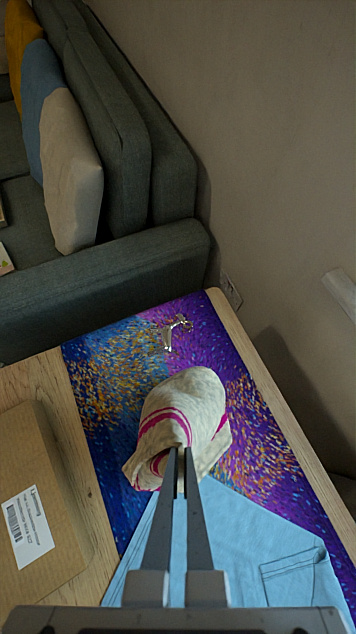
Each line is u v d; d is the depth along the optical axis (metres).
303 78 0.357
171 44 0.641
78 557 0.322
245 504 0.383
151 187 0.716
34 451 0.370
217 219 0.776
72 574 0.315
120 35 0.942
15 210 1.012
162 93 0.799
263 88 0.429
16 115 1.268
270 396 0.453
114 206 0.749
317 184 0.403
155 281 0.814
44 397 0.439
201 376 0.397
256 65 0.424
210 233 0.864
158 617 0.079
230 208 0.681
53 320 0.759
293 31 0.343
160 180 0.666
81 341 0.476
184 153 0.669
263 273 0.650
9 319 0.677
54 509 0.342
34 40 0.870
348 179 0.353
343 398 0.539
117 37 0.979
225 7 0.436
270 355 0.787
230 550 0.360
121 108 0.601
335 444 0.632
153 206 0.778
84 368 0.460
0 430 0.379
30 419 0.387
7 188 1.047
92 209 0.700
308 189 0.423
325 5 0.296
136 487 0.365
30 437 0.377
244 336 0.499
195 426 0.252
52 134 0.669
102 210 0.882
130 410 0.435
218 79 0.527
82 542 0.338
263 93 0.433
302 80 0.359
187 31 0.560
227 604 0.089
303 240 0.478
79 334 0.915
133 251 0.738
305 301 0.538
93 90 0.659
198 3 0.493
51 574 0.314
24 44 0.923
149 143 0.624
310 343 0.576
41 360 0.465
